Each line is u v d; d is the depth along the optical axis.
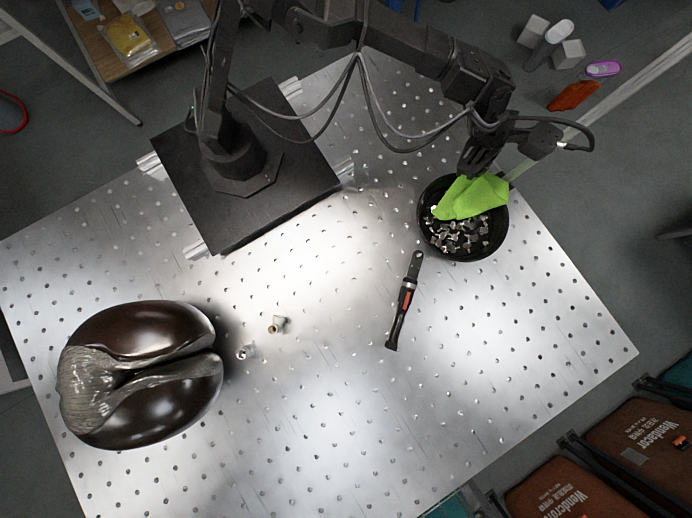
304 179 0.553
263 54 1.617
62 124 1.536
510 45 1.637
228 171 0.502
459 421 0.514
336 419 0.513
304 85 0.630
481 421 0.514
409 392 0.522
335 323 0.542
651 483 0.936
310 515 0.487
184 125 0.528
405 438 0.508
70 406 0.357
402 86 0.631
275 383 0.523
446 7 1.680
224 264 0.560
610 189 1.488
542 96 1.580
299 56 1.616
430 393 0.521
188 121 0.573
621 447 1.116
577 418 1.295
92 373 0.355
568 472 1.148
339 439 0.507
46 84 1.579
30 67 1.597
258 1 0.211
